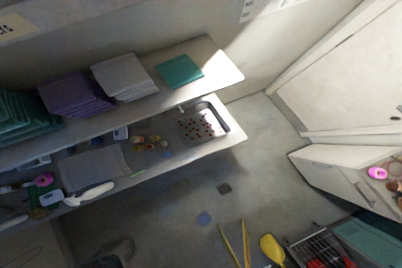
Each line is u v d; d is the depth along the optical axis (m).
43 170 0.820
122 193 1.643
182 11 0.380
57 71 0.410
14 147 0.414
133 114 0.434
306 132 1.647
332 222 1.581
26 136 0.390
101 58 0.425
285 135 1.778
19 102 0.346
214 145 0.848
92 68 0.360
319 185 1.398
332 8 0.646
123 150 0.842
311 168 1.335
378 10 0.660
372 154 0.952
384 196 0.809
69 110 0.360
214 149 0.843
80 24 0.317
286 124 1.807
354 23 0.753
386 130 0.926
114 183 0.805
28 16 0.109
